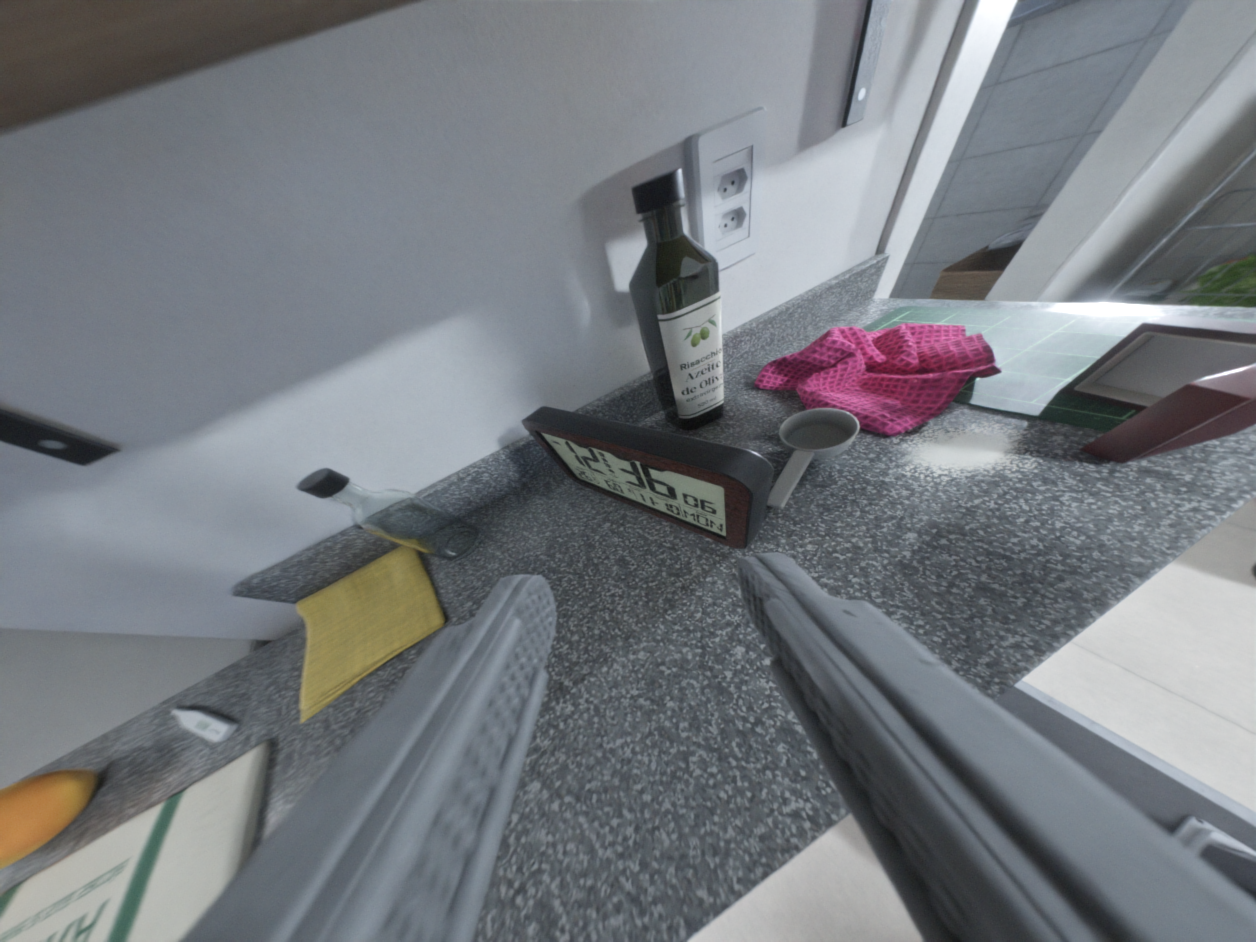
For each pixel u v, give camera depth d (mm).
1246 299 827
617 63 205
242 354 218
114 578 278
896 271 477
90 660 1019
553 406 369
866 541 236
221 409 233
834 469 288
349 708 265
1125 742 480
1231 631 663
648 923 147
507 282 261
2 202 146
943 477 253
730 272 354
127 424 215
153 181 159
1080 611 177
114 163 152
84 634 1052
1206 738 585
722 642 218
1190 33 525
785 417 355
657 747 189
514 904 163
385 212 203
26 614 266
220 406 231
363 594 349
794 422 308
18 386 184
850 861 605
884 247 431
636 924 147
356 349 245
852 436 266
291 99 161
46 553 244
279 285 203
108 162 151
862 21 250
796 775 165
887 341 354
